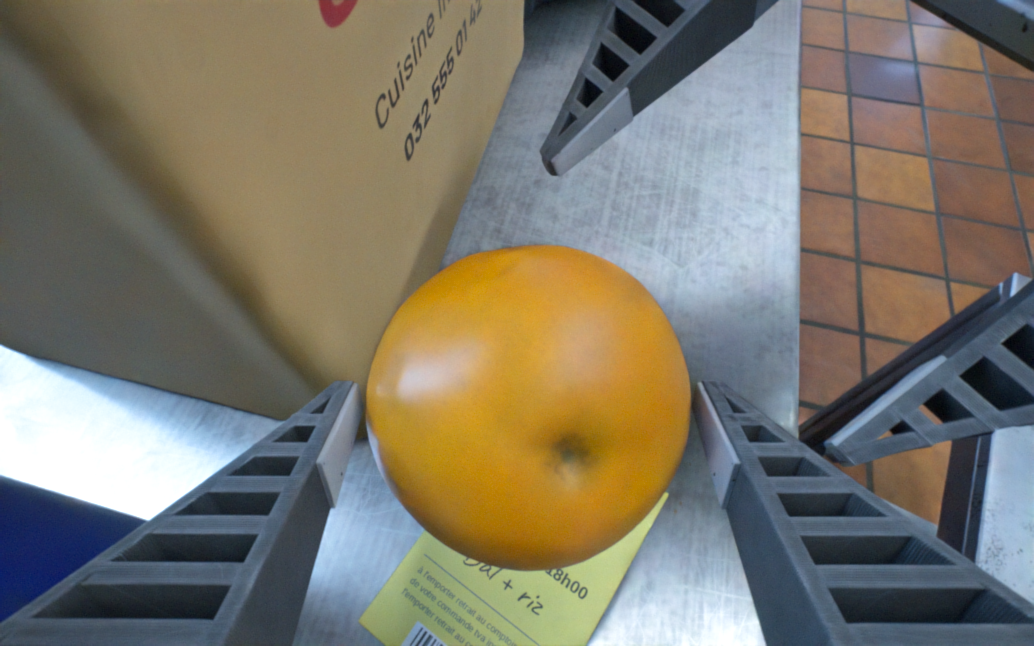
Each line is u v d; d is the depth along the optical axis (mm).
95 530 159
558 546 99
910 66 1686
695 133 326
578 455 97
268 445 99
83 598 76
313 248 151
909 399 98
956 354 97
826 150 1512
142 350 199
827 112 1584
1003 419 93
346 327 183
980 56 1711
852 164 1490
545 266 105
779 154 318
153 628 69
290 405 216
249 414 240
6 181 113
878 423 99
